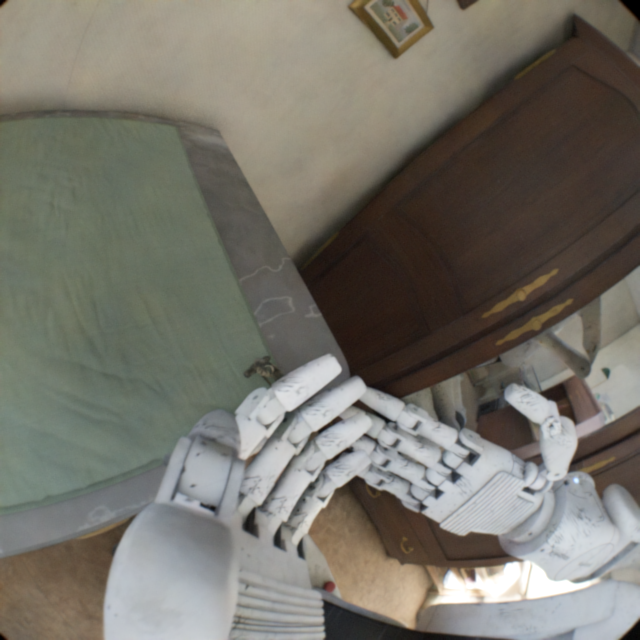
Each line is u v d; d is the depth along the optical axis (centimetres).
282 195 66.9
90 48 11.6
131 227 18.4
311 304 29.0
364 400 16.2
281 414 10.6
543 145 38.8
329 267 93.4
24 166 11.5
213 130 36.1
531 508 10.9
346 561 89.9
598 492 34.5
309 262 97.6
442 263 66.1
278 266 28.6
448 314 67.7
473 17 22.2
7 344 8.4
